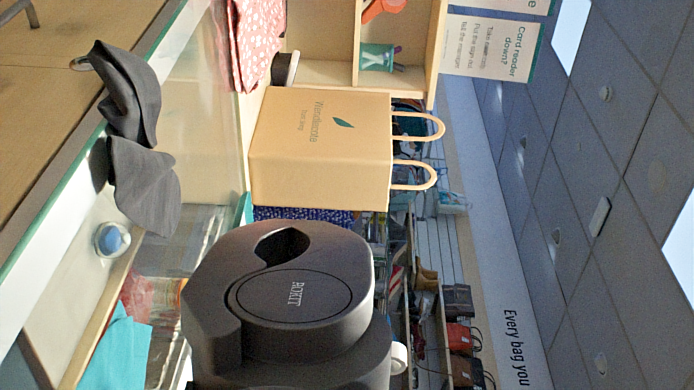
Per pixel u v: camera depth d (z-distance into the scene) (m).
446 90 7.857
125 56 0.569
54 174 0.466
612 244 3.551
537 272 4.920
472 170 6.483
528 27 1.638
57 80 0.581
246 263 0.209
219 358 0.165
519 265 5.378
